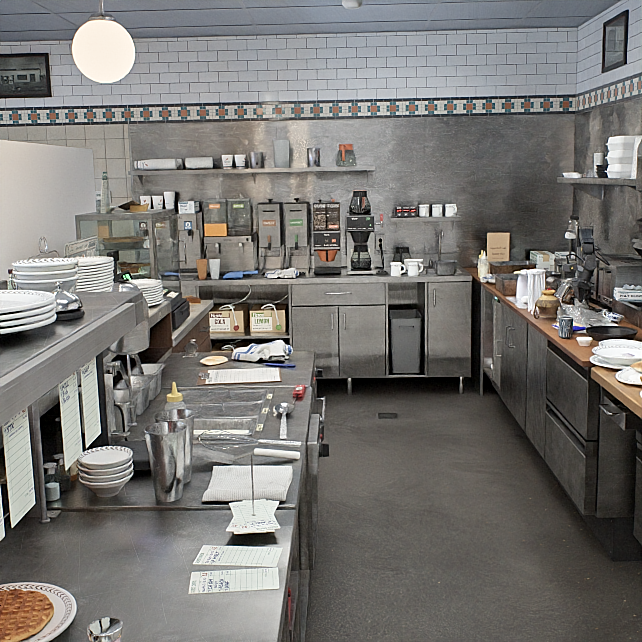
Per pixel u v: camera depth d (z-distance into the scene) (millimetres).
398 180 6673
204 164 6460
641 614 3132
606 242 5827
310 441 2524
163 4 5289
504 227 6713
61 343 1314
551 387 4030
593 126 6085
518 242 6730
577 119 6494
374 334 6164
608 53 5696
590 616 3126
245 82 6577
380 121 6600
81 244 3497
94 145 6688
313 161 6478
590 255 4114
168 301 3822
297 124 6620
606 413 3170
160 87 6600
